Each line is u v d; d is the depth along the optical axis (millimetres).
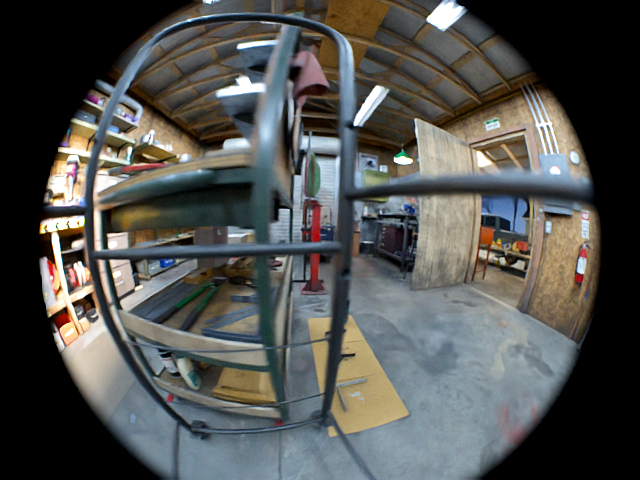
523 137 621
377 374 691
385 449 272
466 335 851
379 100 1742
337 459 256
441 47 594
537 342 384
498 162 1939
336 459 256
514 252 2007
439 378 570
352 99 215
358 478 164
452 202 1618
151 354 518
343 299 276
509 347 537
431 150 1483
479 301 1307
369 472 130
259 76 304
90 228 90
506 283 1654
